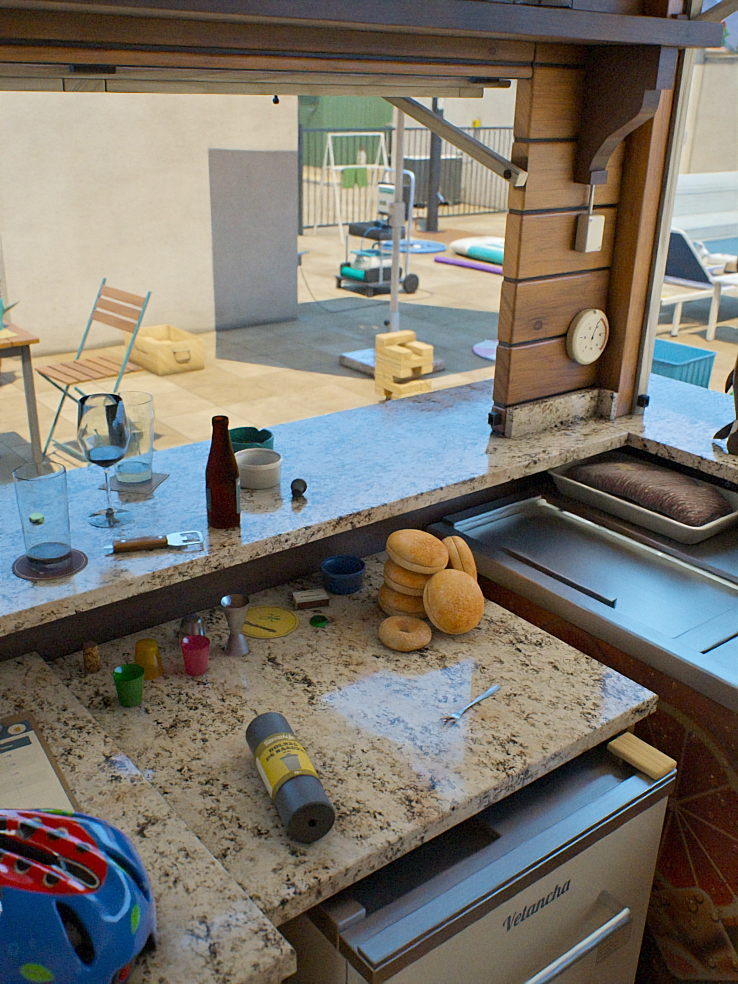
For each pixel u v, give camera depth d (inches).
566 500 79.77
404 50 61.12
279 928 49.08
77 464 184.82
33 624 52.27
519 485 82.28
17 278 242.65
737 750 57.69
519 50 66.90
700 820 61.14
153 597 62.77
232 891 41.72
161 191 258.55
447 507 77.54
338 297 330.99
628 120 69.41
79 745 50.46
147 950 38.80
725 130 602.00
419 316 307.73
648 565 71.72
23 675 56.14
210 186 266.79
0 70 49.67
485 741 53.25
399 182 233.92
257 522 62.53
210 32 53.03
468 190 583.14
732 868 60.00
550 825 50.59
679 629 63.38
